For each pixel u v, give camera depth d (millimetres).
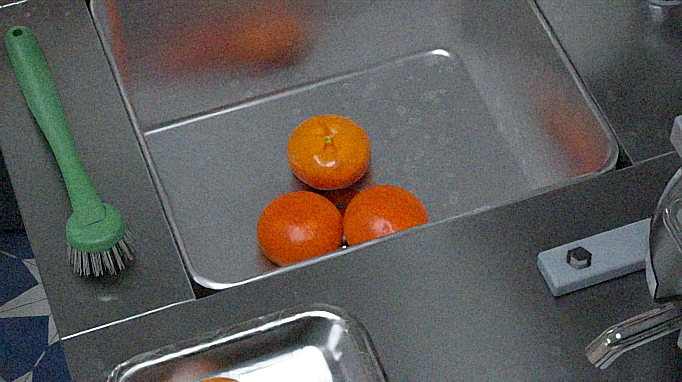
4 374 2122
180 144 1498
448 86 1536
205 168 1482
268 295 1170
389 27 1517
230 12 1426
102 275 1181
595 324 1153
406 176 1475
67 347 1146
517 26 1376
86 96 1279
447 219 1209
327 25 1484
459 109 1520
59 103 1245
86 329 1154
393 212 1391
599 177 1229
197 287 1185
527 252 1190
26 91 1259
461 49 1543
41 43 1312
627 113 1265
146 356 1120
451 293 1169
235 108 1522
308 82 1535
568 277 1158
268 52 1484
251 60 1484
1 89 1284
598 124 1263
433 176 1474
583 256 1160
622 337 983
